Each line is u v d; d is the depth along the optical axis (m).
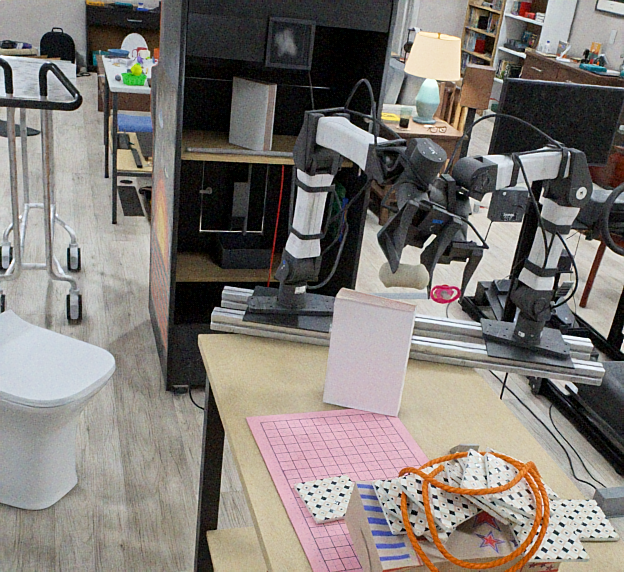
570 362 1.848
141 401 2.917
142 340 3.319
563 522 1.232
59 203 4.625
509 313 3.517
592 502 1.445
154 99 3.079
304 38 2.479
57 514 2.337
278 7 2.420
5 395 2.091
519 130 3.615
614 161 3.988
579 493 1.479
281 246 3.495
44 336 2.373
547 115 3.620
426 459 1.508
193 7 2.354
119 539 2.279
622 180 3.987
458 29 9.288
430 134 4.788
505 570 1.218
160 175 2.938
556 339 1.925
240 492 2.531
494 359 1.851
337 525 1.310
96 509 2.377
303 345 1.857
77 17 8.126
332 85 3.091
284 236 3.477
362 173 2.801
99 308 3.525
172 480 2.541
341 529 1.302
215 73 2.971
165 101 2.747
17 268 3.163
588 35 7.304
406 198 1.438
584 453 2.984
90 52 8.283
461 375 1.825
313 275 1.852
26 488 2.308
